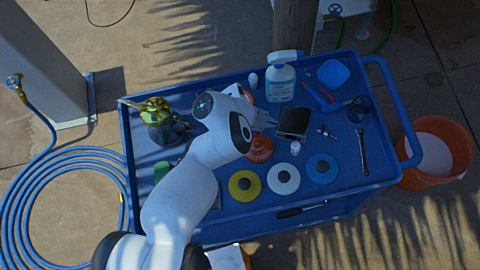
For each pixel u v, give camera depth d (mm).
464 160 1805
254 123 1135
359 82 1431
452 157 1926
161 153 1385
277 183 1299
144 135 1413
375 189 1382
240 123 971
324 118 1392
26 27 1777
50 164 2219
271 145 1326
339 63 1421
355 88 1425
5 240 2087
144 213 692
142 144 1401
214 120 953
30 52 1763
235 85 1102
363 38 2389
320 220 1829
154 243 687
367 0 2184
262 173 1337
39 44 1870
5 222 2121
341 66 1424
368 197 1498
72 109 2198
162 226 679
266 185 1322
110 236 710
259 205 1300
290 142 1369
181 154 1379
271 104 1424
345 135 1366
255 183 1304
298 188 1312
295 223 1882
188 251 679
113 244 691
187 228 699
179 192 708
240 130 958
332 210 1892
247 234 1878
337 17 1715
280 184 1297
